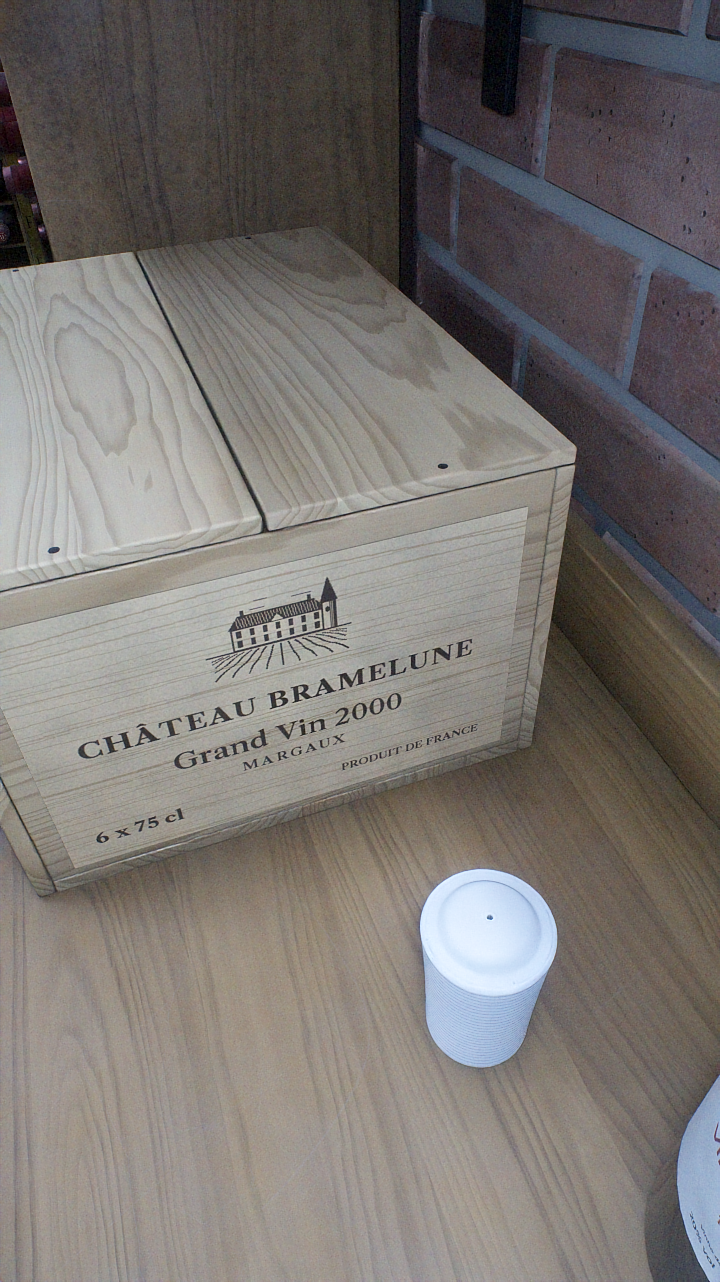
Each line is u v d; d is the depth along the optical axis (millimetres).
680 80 350
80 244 580
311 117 577
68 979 370
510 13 438
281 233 563
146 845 403
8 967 375
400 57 572
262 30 537
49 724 335
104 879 408
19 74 511
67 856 389
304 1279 288
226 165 579
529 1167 311
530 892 315
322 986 364
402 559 344
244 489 322
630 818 425
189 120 555
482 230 546
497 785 443
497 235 529
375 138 598
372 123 592
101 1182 311
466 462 332
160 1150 319
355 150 599
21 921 392
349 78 569
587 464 490
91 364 413
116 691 336
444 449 340
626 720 474
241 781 397
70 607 305
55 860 388
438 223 609
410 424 357
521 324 533
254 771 395
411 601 360
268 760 394
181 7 516
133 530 303
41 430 363
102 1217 303
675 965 366
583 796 436
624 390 444
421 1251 292
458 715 421
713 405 375
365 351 415
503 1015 302
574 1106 326
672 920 382
